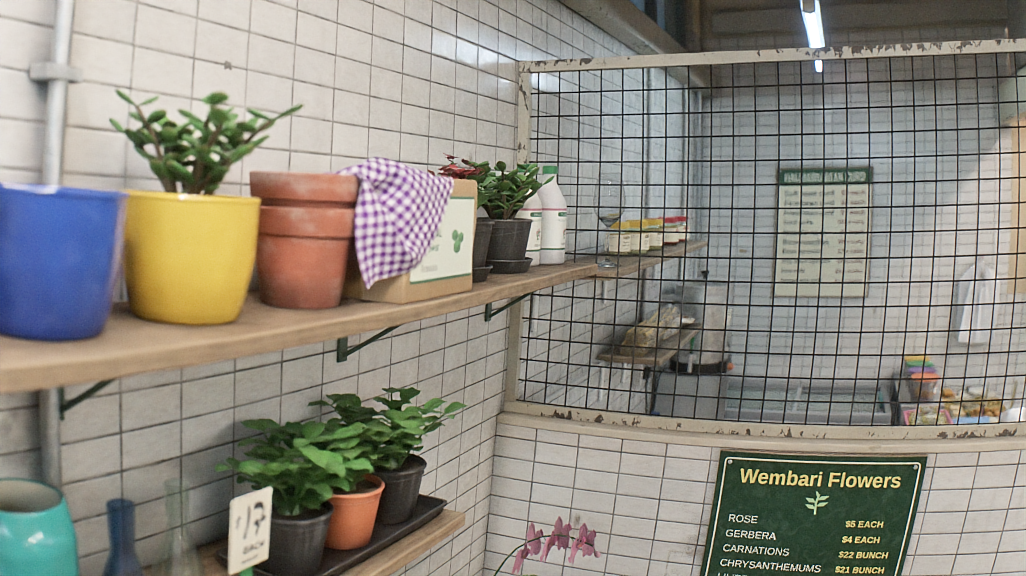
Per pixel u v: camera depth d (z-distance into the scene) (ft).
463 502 5.231
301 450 2.838
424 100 4.869
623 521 5.002
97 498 2.717
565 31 7.027
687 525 4.738
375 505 3.251
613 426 5.251
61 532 2.008
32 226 2.004
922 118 10.695
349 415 3.645
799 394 10.641
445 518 3.595
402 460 3.644
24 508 2.211
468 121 5.352
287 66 3.806
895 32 11.100
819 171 11.589
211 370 3.292
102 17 2.906
